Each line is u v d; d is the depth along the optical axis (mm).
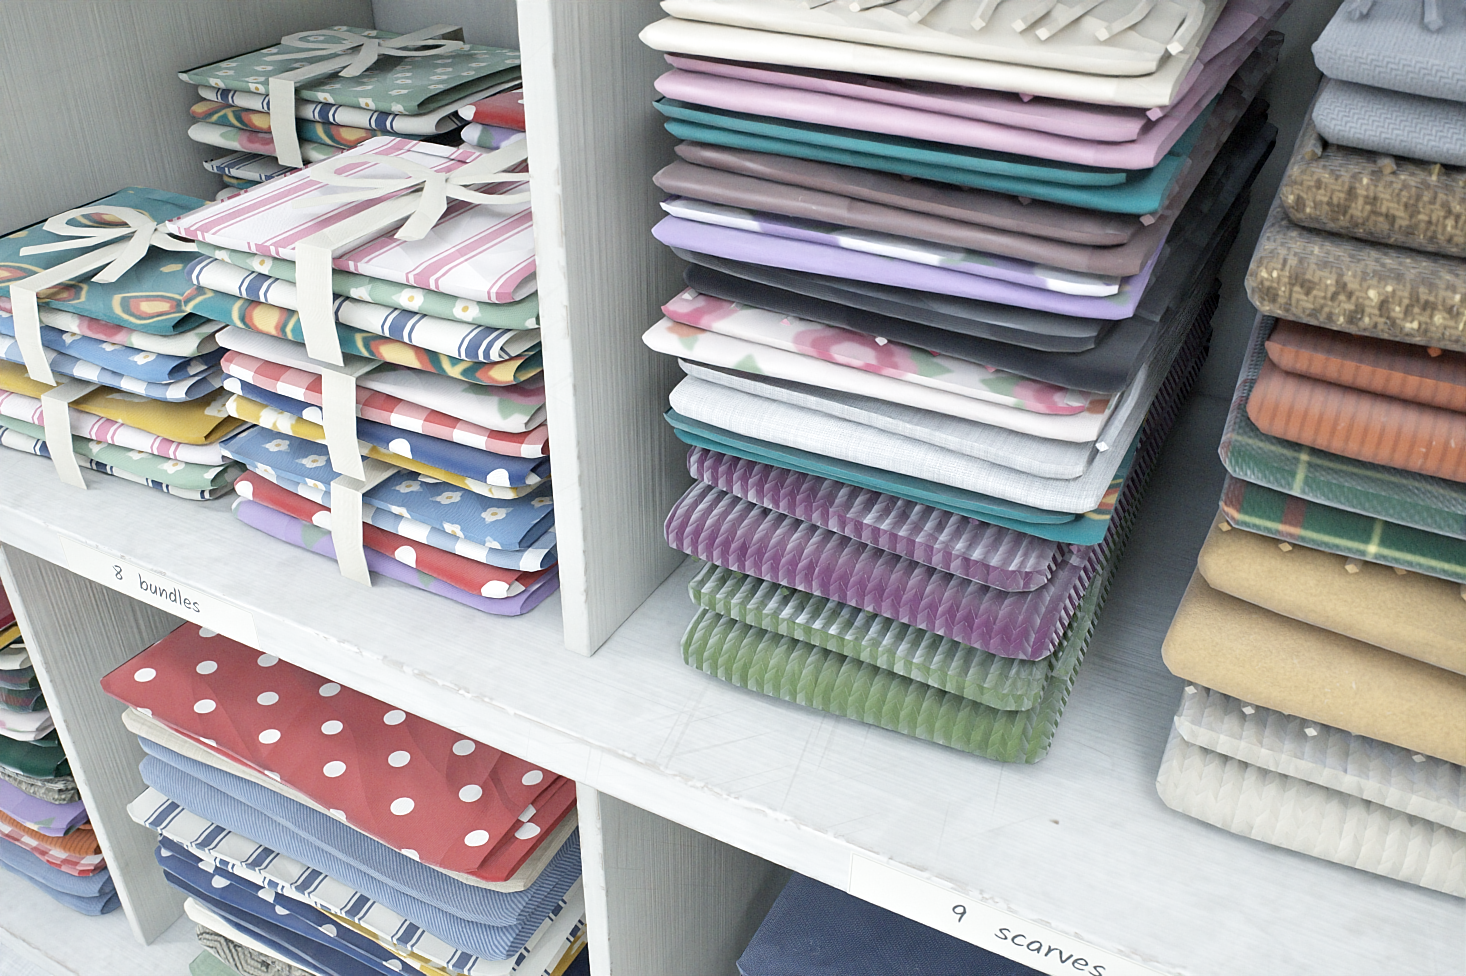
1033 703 351
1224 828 340
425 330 377
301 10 641
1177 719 343
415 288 379
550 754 389
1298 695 315
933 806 356
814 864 355
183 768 600
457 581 419
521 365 387
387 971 589
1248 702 333
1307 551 314
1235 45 334
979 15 279
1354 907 326
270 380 425
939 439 317
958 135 276
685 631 400
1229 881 334
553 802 532
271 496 459
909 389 317
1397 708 307
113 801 665
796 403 336
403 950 576
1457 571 290
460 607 431
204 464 474
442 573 422
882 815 353
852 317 322
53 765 670
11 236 516
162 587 451
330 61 567
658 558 435
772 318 337
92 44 543
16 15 509
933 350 317
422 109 530
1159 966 312
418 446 405
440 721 409
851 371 324
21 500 485
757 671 383
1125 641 419
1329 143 277
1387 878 335
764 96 293
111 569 462
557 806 530
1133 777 366
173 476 471
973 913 333
